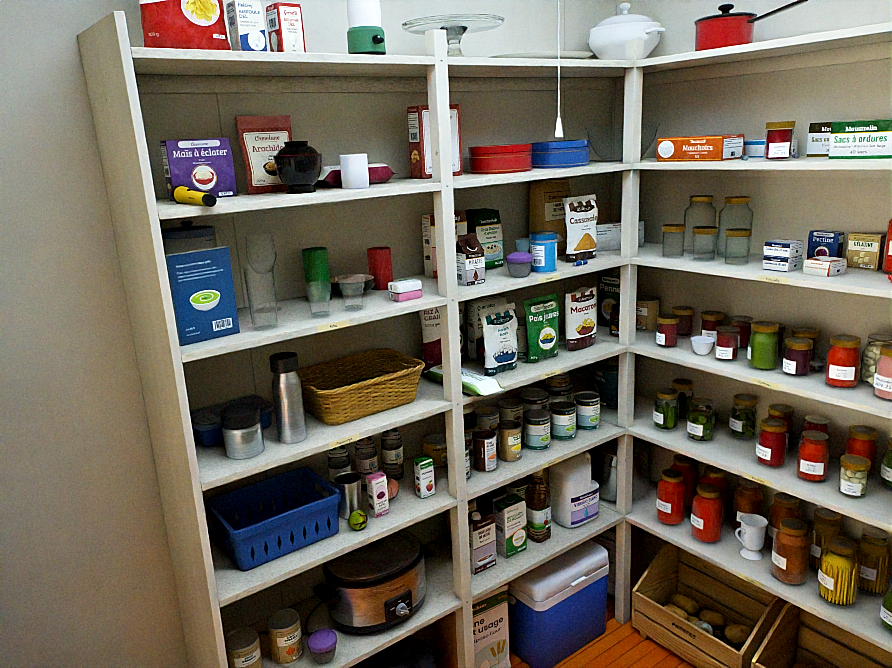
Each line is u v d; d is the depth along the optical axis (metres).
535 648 2.455
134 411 1.784
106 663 1.866
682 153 2.152
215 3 1.524
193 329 1.566
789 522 2.150
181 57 1.387
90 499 1.762
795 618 2.362
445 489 2.114
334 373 2.040
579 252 2.293
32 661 1.756
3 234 1.550
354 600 1.976
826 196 2.066
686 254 2.319
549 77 2.367
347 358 2.063
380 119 2.041
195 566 1.692
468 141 2.242
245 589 1.694
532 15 2.300
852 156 1.798
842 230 2.050
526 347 2.322
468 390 1.998
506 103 2.305
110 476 1.780
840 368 1.908
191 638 1.895
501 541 2.344
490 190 2.333
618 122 2.594
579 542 2.436
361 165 1.734
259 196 1.656
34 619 1.739
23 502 1.674
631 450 2.514
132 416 1.783
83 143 1.607
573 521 2.491
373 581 1.989
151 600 1.905
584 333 2.370
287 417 1.735
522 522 2.352
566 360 2.278
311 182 1.683
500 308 2.170
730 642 2.532
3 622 1.700
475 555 2.251
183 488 1.634
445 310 1.906
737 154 2.102
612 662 2.509
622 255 2.331
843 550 2.005
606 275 2.581
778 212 2.187
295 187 1.679
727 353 2.171
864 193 1.985
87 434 1.728
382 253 1.992
